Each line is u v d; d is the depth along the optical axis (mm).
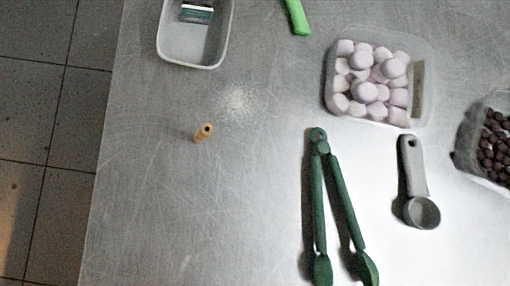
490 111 633
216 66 626
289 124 642
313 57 670
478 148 627
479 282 579
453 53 667
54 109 1525
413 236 597
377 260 589
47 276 1377
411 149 617
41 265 1386
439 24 681
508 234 595
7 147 1491
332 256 592
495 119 632
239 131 640
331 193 614
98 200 617
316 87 657
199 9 626
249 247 597
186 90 659
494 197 609
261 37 680
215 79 663
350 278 584
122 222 608
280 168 625
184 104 653
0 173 1467
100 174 627
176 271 590
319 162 605
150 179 624
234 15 691
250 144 635
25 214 1430
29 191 1449
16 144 1493
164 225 606
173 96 657
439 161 623
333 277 545
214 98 655
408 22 683
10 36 1603
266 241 598
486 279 580
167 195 617
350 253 592
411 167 607
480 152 618
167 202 615
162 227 606
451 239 595
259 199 614
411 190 596
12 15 1626
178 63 633
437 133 634
